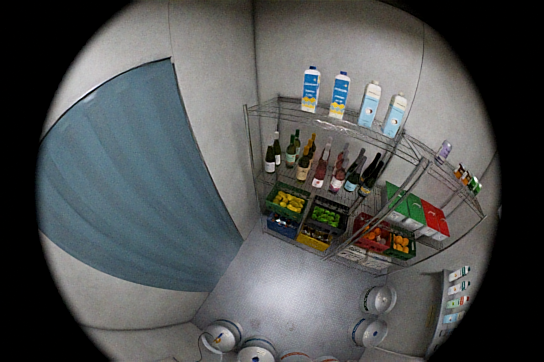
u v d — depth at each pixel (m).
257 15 0.409
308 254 1.698
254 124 1.089
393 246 0.865
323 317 1.090
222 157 0.895
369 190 0.787
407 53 0.204
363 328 0.702
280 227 1.627
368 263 1.247
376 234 1.064
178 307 0.799
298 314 1.161
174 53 0.288
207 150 0.748
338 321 1.012
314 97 0.527
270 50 0.626
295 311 1.192
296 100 0.838
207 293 1.277
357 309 1.065
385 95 0.501
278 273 1.547
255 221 1.996
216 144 0.796
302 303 1.256
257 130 1.170
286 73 0.726
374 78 0.469
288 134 1.104
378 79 0.458
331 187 0.837
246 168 1.246
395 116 0.382
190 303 0.977
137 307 0.384
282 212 1.325
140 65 0.190
